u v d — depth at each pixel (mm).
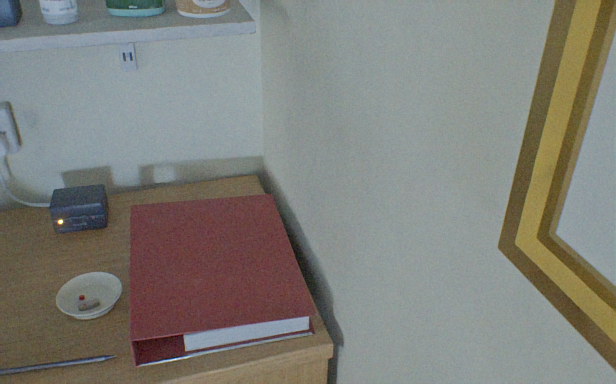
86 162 1087
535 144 327
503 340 428
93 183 1114
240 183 1156
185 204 1006
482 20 395
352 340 790
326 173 792
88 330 818
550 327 373
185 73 1055
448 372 523
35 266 932
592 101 297
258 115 1145
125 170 1120
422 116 499
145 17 810
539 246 346
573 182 322
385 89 565
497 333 435
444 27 443
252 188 1142
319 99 774
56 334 811
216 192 1127
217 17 816
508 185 394
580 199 318
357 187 682
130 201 1095
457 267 479
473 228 446
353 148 676
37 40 733
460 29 422
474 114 421
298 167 935
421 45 482
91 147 1074
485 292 442
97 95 1027
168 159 1135
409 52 505
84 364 767
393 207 588
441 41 451
